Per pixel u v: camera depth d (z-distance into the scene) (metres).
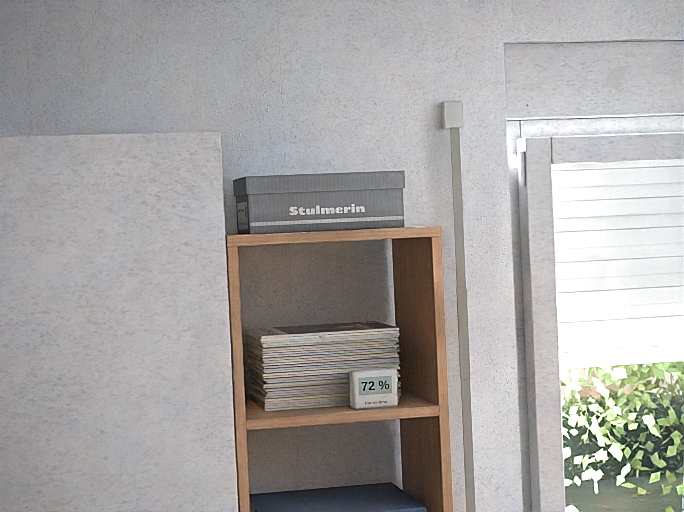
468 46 3.107
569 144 3.167
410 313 2.928
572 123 3.234
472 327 3.119
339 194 2.773
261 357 2.800
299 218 2.757
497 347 3.132
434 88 3.093
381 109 3.069
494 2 3.118
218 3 2.992
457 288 3.077
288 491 2.984
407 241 2.923
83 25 2.935
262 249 3.020
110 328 2.566
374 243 3.070
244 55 3.005
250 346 2.951
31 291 2.525
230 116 3.001
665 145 3.214
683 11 3.211
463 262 3.080
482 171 3.118
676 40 3.242
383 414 2.722
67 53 2.929
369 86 3.063
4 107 2.905
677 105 3.244
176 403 2.603
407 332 2.961
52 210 2.534
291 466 3.040
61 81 2.928
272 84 3.019
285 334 2.774
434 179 3.096
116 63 2.950
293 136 3.030
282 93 3.024
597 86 3.203
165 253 2.594
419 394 2.888
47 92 2.922
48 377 2.535
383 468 3.082
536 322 3.158
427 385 2.823
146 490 2.589
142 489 2.586
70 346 2.546
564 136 3.165
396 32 3.073
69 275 2.544
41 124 2.921
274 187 2.742
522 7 3.132
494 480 3.135
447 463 2.750
